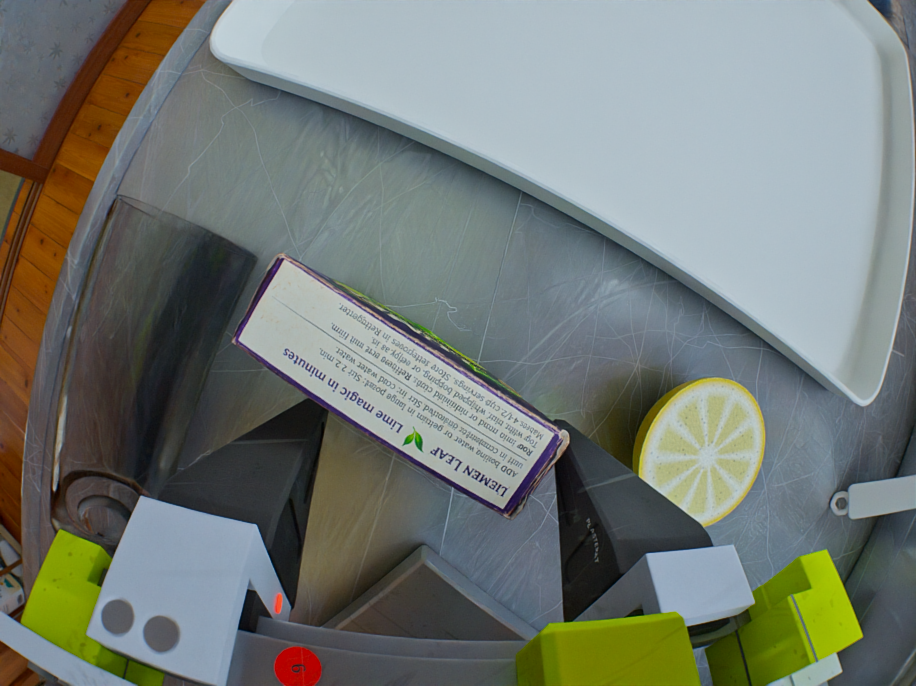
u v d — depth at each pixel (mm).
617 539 82
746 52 173
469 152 147
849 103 179
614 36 168
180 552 53
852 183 181
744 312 155
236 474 81
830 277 182
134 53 871
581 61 168
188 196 165
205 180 165
